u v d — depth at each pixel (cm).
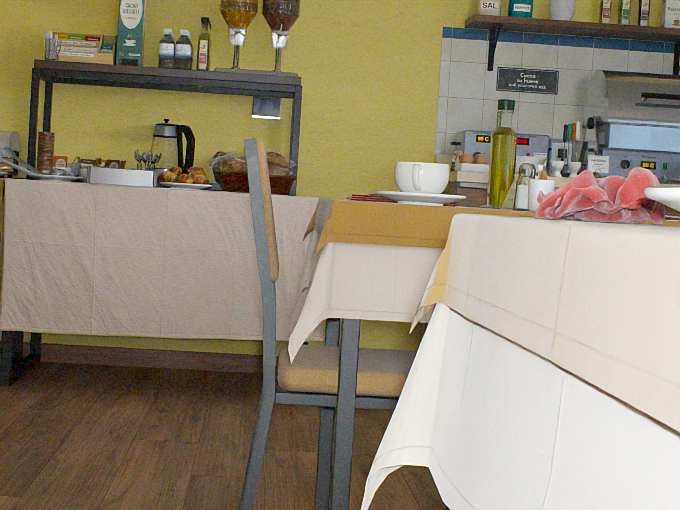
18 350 573.7
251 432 443.3
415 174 236.8
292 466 392.3
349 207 226.7
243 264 509.4
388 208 227.0
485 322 86.6
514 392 79.7
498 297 83.8
